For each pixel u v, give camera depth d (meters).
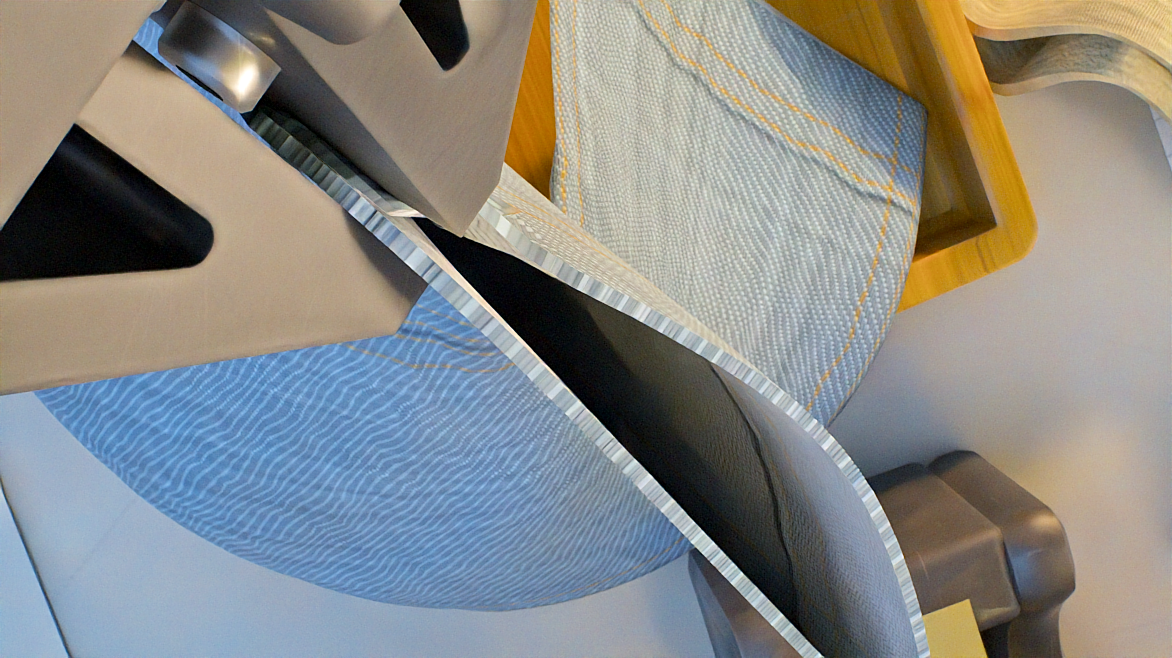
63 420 0.340
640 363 0.208
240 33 0.096
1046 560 0.324
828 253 0.344
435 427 0.293
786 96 0.347
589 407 0.240
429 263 0.117
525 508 0.313
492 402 0.284
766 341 0.341
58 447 0.362
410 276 0.121
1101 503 0.383
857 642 0.190
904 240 0.346
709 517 0.213
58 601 0.366
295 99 0.109
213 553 0.368
